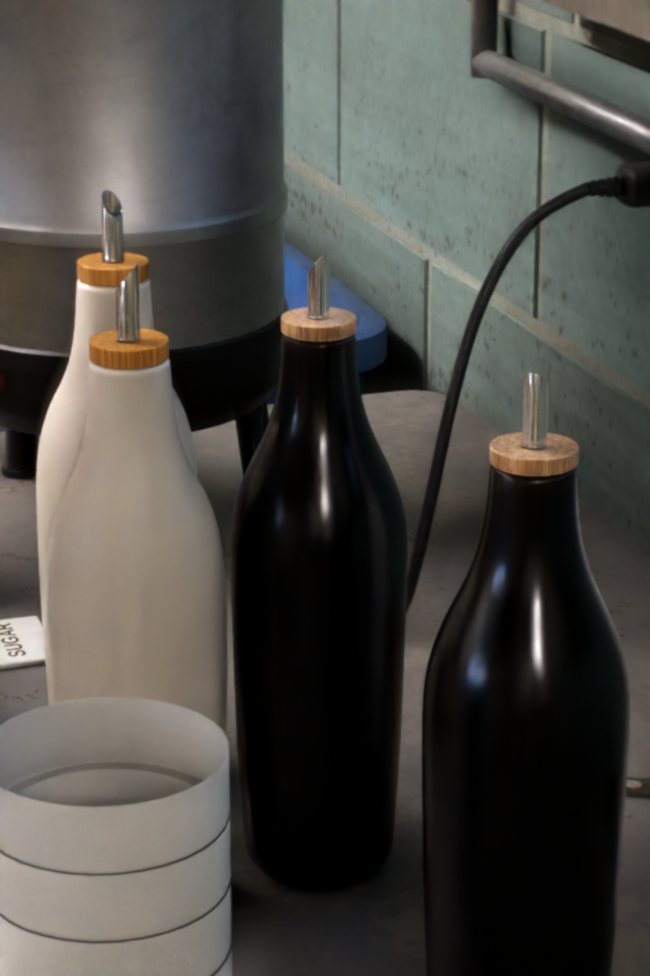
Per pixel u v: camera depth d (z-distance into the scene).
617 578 1.450
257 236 1.450
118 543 1.010
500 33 1.679
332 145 2.041
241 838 1.151
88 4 1.355
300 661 1.053
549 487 0.875
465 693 0.889
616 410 1.567
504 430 1.750
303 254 2.065
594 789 0.897
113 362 1.001
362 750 1.073
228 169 1.416
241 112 1.414
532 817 0.893
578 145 1.580
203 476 1.614
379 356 1.869
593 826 0.903
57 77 1.370
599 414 1.593
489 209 1.731
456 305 1.813
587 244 1.582
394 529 1.052
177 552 1.015
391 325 1.950
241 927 1.075
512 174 1.685
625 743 0.908
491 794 0.893
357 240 2.006
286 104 2.145
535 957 0.915
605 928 0.928
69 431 1.130
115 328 1.123
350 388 1.039
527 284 1.681
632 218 1.515
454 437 1.688
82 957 0.794
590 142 1.562
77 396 1.131
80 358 1.131
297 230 2.156
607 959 0.937
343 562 1.038
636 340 1.528
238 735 1.095
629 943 1.062
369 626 1.053
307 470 1.035
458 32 1.751
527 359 1.697
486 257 1.746
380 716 1.074
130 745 0.857
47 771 0.852
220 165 1.411
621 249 1.535
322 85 2.047
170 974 0.803
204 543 1.026
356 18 1.950
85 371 1.130
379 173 1.937
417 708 1.283
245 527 1.050
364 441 1.045
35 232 1.401
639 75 1.486
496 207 1.719
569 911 0.911
